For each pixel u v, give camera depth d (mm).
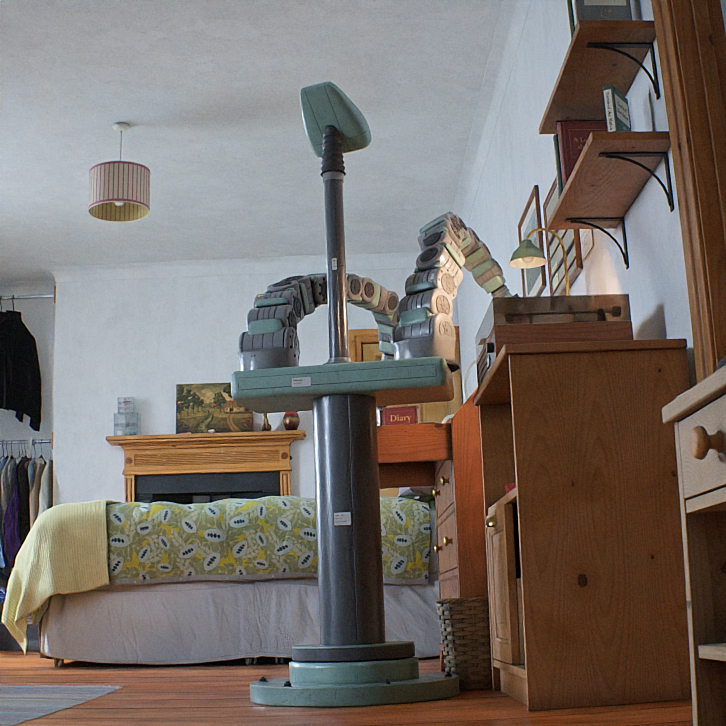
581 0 2855
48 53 4913
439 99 5598
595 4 2853
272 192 6777
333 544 2987
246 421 7814
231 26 4786
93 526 5104
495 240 5927
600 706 2379
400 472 4149
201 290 8046
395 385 3015
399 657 2895
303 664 2888
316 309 8026
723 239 2468
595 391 2516
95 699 3084
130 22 4696
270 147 6110
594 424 2501
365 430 3057
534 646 2401
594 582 2430
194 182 6557
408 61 5183
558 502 2465
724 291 2443
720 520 1388
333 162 3197
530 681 2386
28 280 8281
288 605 5095
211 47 4963
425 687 2784
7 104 5389
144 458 7752
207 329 7989
